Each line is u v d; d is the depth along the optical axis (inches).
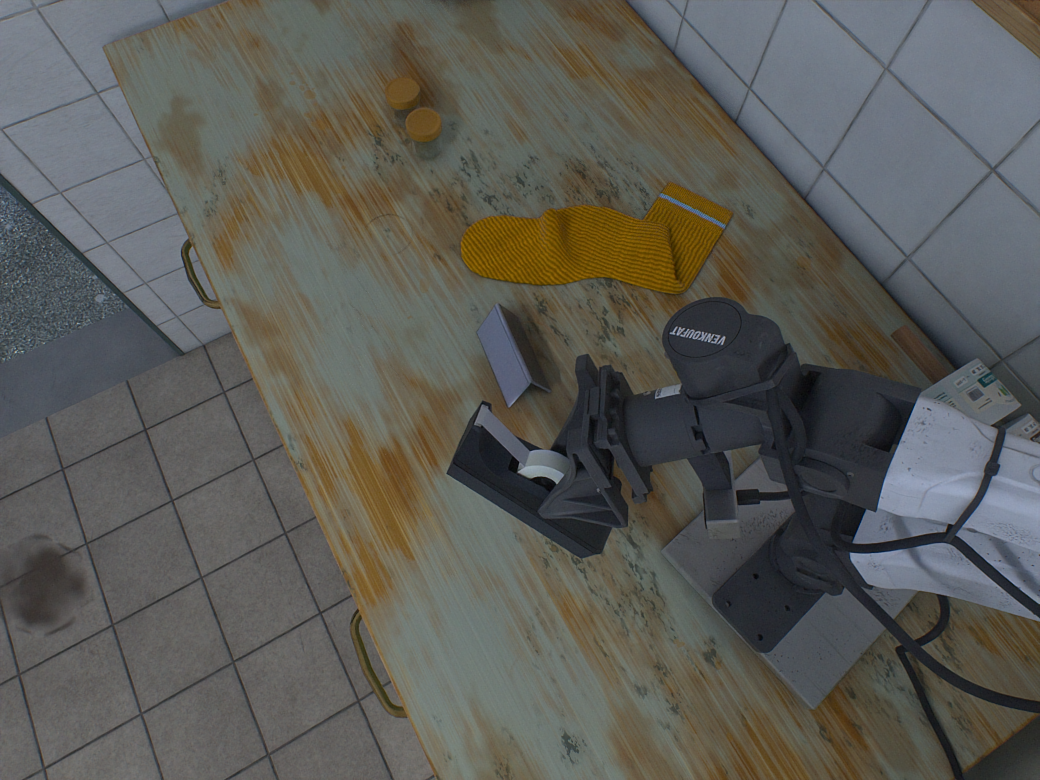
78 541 60.41
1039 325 26.65
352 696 55.70
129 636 57.36
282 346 31.03
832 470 16.80
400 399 30.06
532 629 26.35
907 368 30.86
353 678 56.23
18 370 66.86
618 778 24.40
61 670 56.28
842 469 16.76
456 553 27.46
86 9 37.95
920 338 31.47
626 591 26.93
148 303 59.37
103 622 57.78
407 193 34.47
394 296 32.11
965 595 19.46
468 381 30.43
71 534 60.65
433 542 27.62
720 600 25.83
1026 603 16.32
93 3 37.89
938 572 19.21
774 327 16.75
